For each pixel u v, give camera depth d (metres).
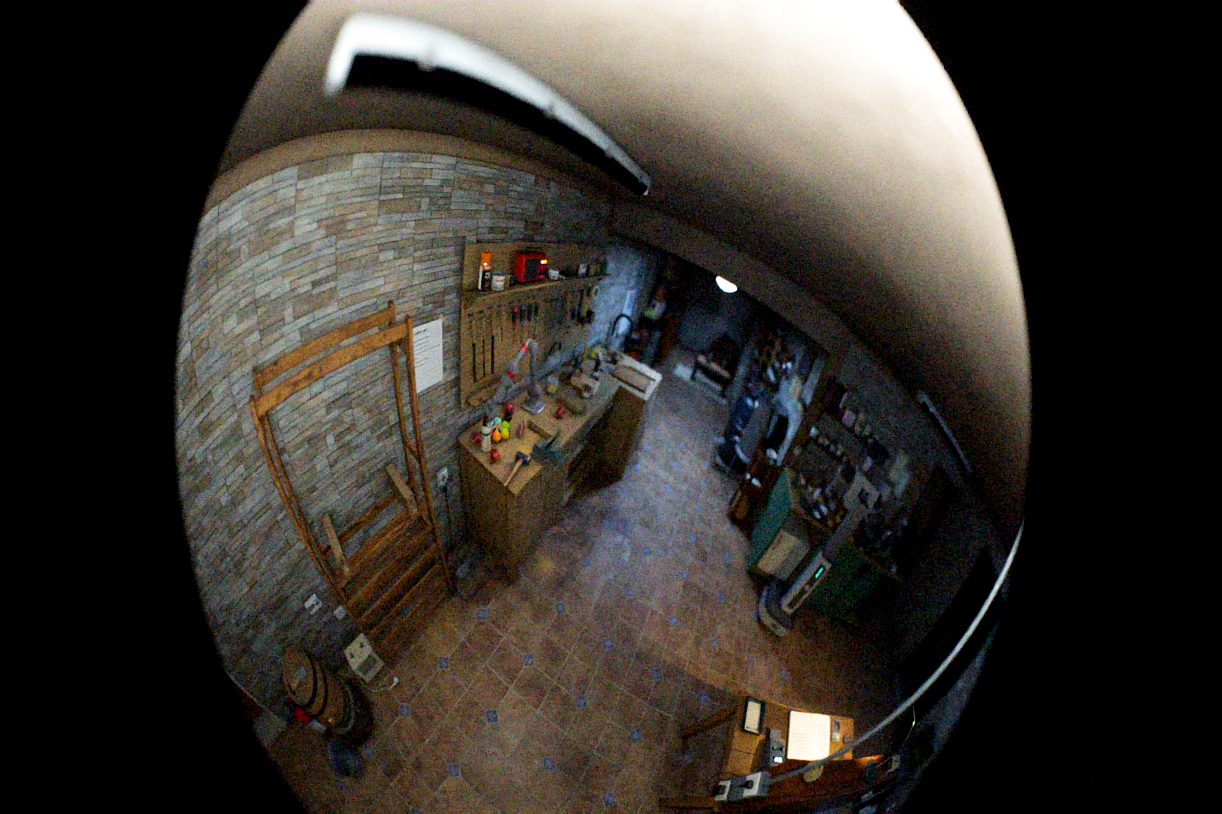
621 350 4.249
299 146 0.253
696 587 2.358
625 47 0.235
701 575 2.472
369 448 1.036
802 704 1.434
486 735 1.089
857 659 1.668
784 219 0.651
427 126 0.668
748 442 3.110
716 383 6.458
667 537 2.742
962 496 1.052
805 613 2.232
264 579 0.370
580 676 1.582
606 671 1.650
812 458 2.451
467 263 1.256
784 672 1.717
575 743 1.220
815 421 2.341
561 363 2.759
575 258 2.211
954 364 0.265
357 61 0.098
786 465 2.599
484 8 0.151
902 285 0.331
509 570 1.911
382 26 0.092
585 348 2.924
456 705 1.152
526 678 1.467
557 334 2.412
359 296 0.781
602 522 2.679
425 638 1.377
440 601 1.576
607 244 2.715
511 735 1.148
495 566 2.010
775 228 0.816
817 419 2.320
